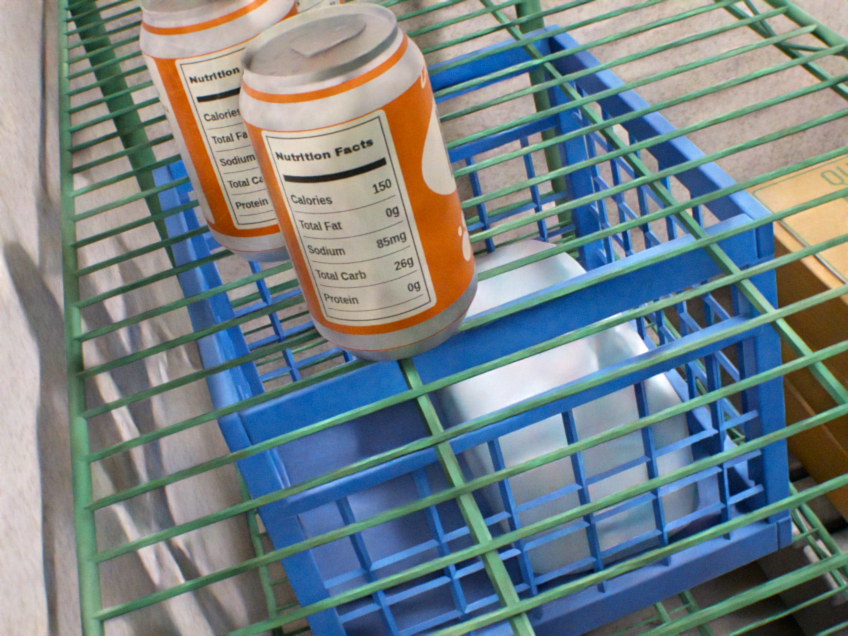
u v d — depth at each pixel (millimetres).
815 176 1369
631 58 629
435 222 442
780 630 1543
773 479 821
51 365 598
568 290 485
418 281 447
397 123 414
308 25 441
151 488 449
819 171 1375
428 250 443
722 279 468
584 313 698
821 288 1232
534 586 812
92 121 719
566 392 438
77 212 835
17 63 785
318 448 1055
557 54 649
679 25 1390
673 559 843
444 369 689
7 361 516
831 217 1302
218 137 502
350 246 434
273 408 669
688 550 846
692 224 507
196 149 511
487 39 1340
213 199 526
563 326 698
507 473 413
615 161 922
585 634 1613
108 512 610
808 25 619
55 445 550
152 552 686
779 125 1499
